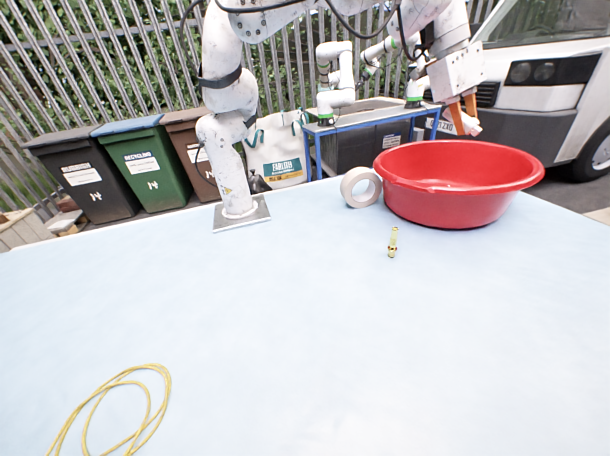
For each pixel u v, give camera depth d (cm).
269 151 260.0
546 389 31.2
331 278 52.6
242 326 45.3
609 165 220.5
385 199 71.7
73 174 239.1
